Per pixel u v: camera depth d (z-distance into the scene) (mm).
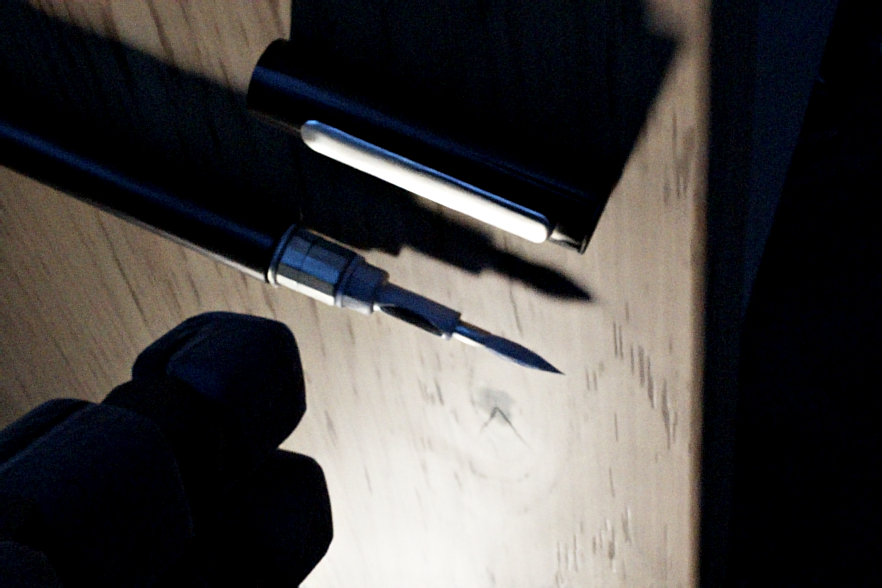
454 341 163
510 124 127
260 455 110
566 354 154
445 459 189
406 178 124
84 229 184
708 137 118
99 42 147
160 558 96
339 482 212
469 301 155
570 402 162
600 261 138
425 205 144
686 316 138
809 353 1149
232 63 139
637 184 126
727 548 214
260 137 148
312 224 157
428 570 224
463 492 195
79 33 148
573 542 192
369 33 126
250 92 126
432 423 182
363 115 123
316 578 253
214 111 148
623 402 157
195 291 183
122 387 103
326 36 129
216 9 134
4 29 154
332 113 124
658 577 188
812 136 837
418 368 172
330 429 198
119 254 185
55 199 181
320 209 154
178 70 145
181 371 105
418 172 122
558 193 120
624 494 174
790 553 1428
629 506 176
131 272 188
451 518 204
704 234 128
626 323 144
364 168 126
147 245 179
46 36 151
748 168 146
